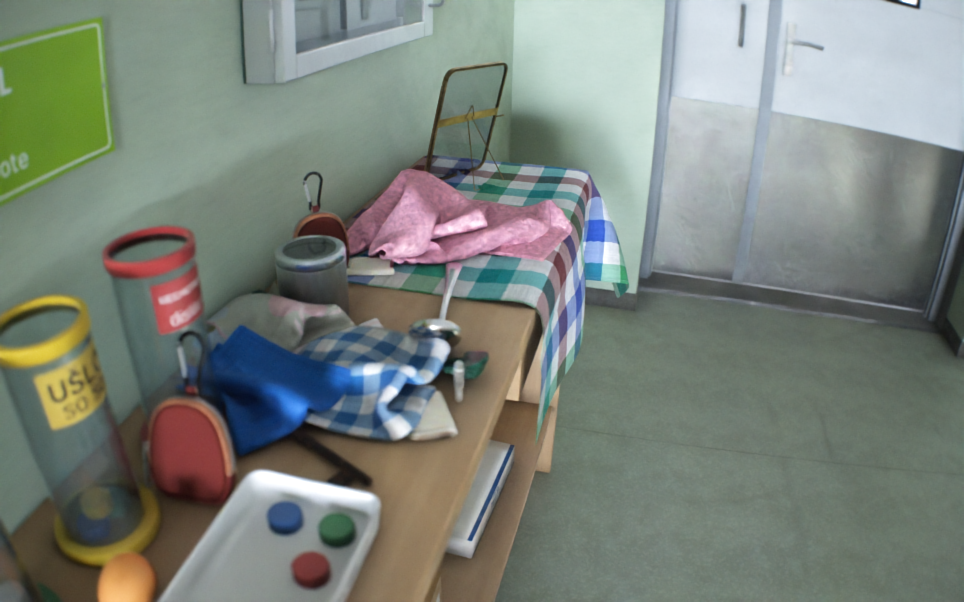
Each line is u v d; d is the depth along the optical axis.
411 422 0.636
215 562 0.482
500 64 1.245
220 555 0.489
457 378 0.680
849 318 2.529
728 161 2.550
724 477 1.733
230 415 0.620
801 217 2.562
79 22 0.488
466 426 0.659
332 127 1.039
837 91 2.295
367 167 1.201
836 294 2.659
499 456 1.420
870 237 2.506
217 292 0.799
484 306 0.874
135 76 0.586
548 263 0.982
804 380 2.141
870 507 1.584
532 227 1.020
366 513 0.537
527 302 0.871
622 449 1.848
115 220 0.599
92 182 0.558
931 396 2.029
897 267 2.523
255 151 0.834
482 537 1.278
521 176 1.356
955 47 2.049
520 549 1.525
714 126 2.504
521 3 2.157
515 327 0.829
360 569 0.495
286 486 0.547
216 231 0.778
